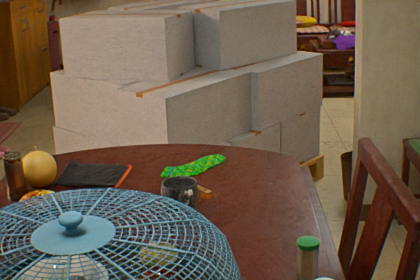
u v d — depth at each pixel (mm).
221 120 2824
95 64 2904
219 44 2930
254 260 1194
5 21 4971
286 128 3197
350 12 6426
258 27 3086
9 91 5171
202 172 1660
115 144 2902
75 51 2927
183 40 2892
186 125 2641
